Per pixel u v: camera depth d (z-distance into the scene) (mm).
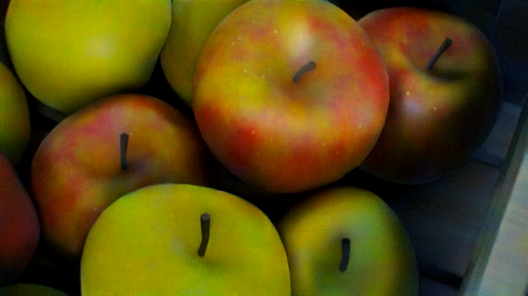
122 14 361
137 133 358
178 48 394
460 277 393
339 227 345
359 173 418
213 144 346
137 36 362
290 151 329
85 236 344
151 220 296
